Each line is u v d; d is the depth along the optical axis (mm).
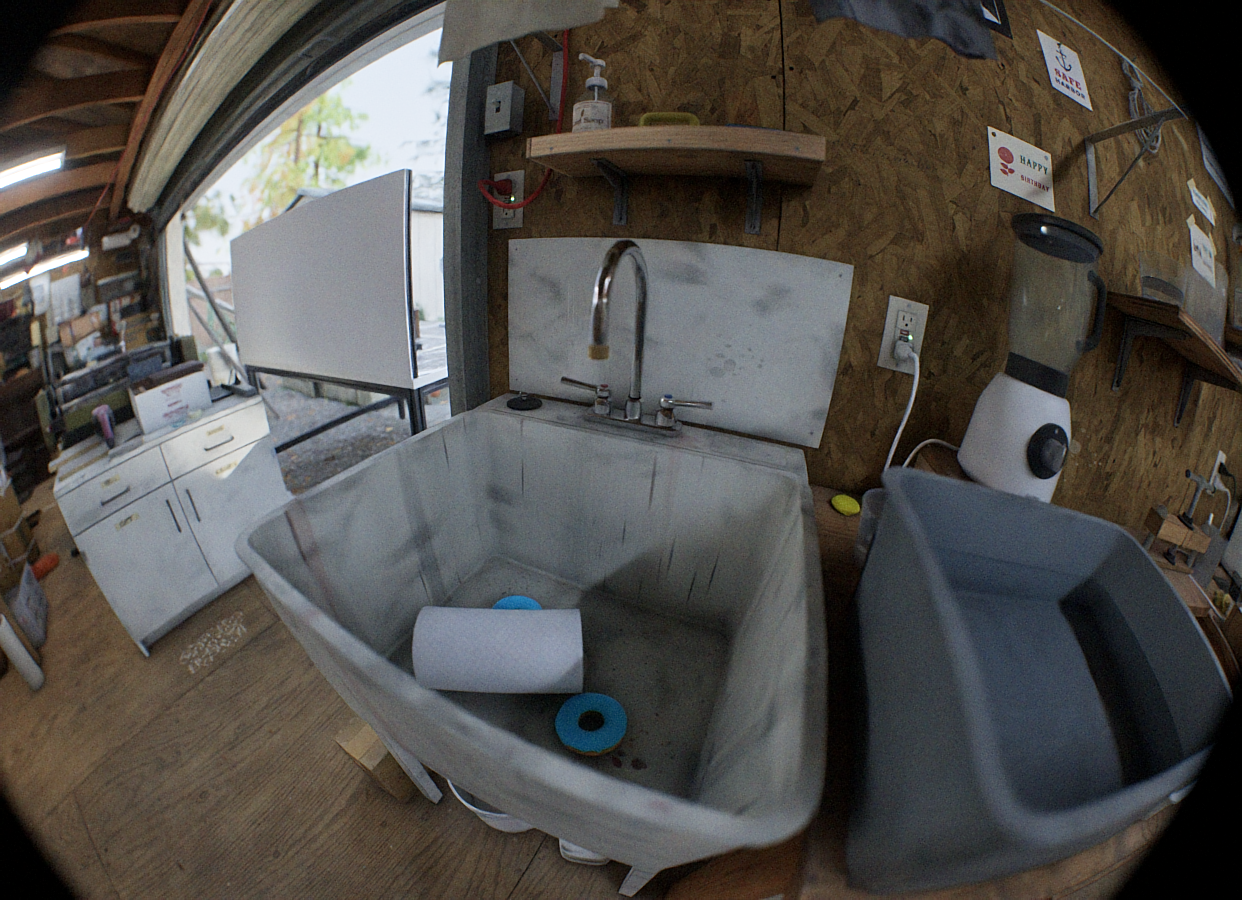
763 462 576
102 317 1675
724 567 625
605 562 717
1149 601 116
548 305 724
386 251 1072
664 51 460
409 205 1010
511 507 765
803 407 609
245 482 1230
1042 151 250
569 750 452
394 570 576
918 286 463
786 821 150
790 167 411
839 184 457
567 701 497
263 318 1469
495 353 816
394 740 414
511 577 767
